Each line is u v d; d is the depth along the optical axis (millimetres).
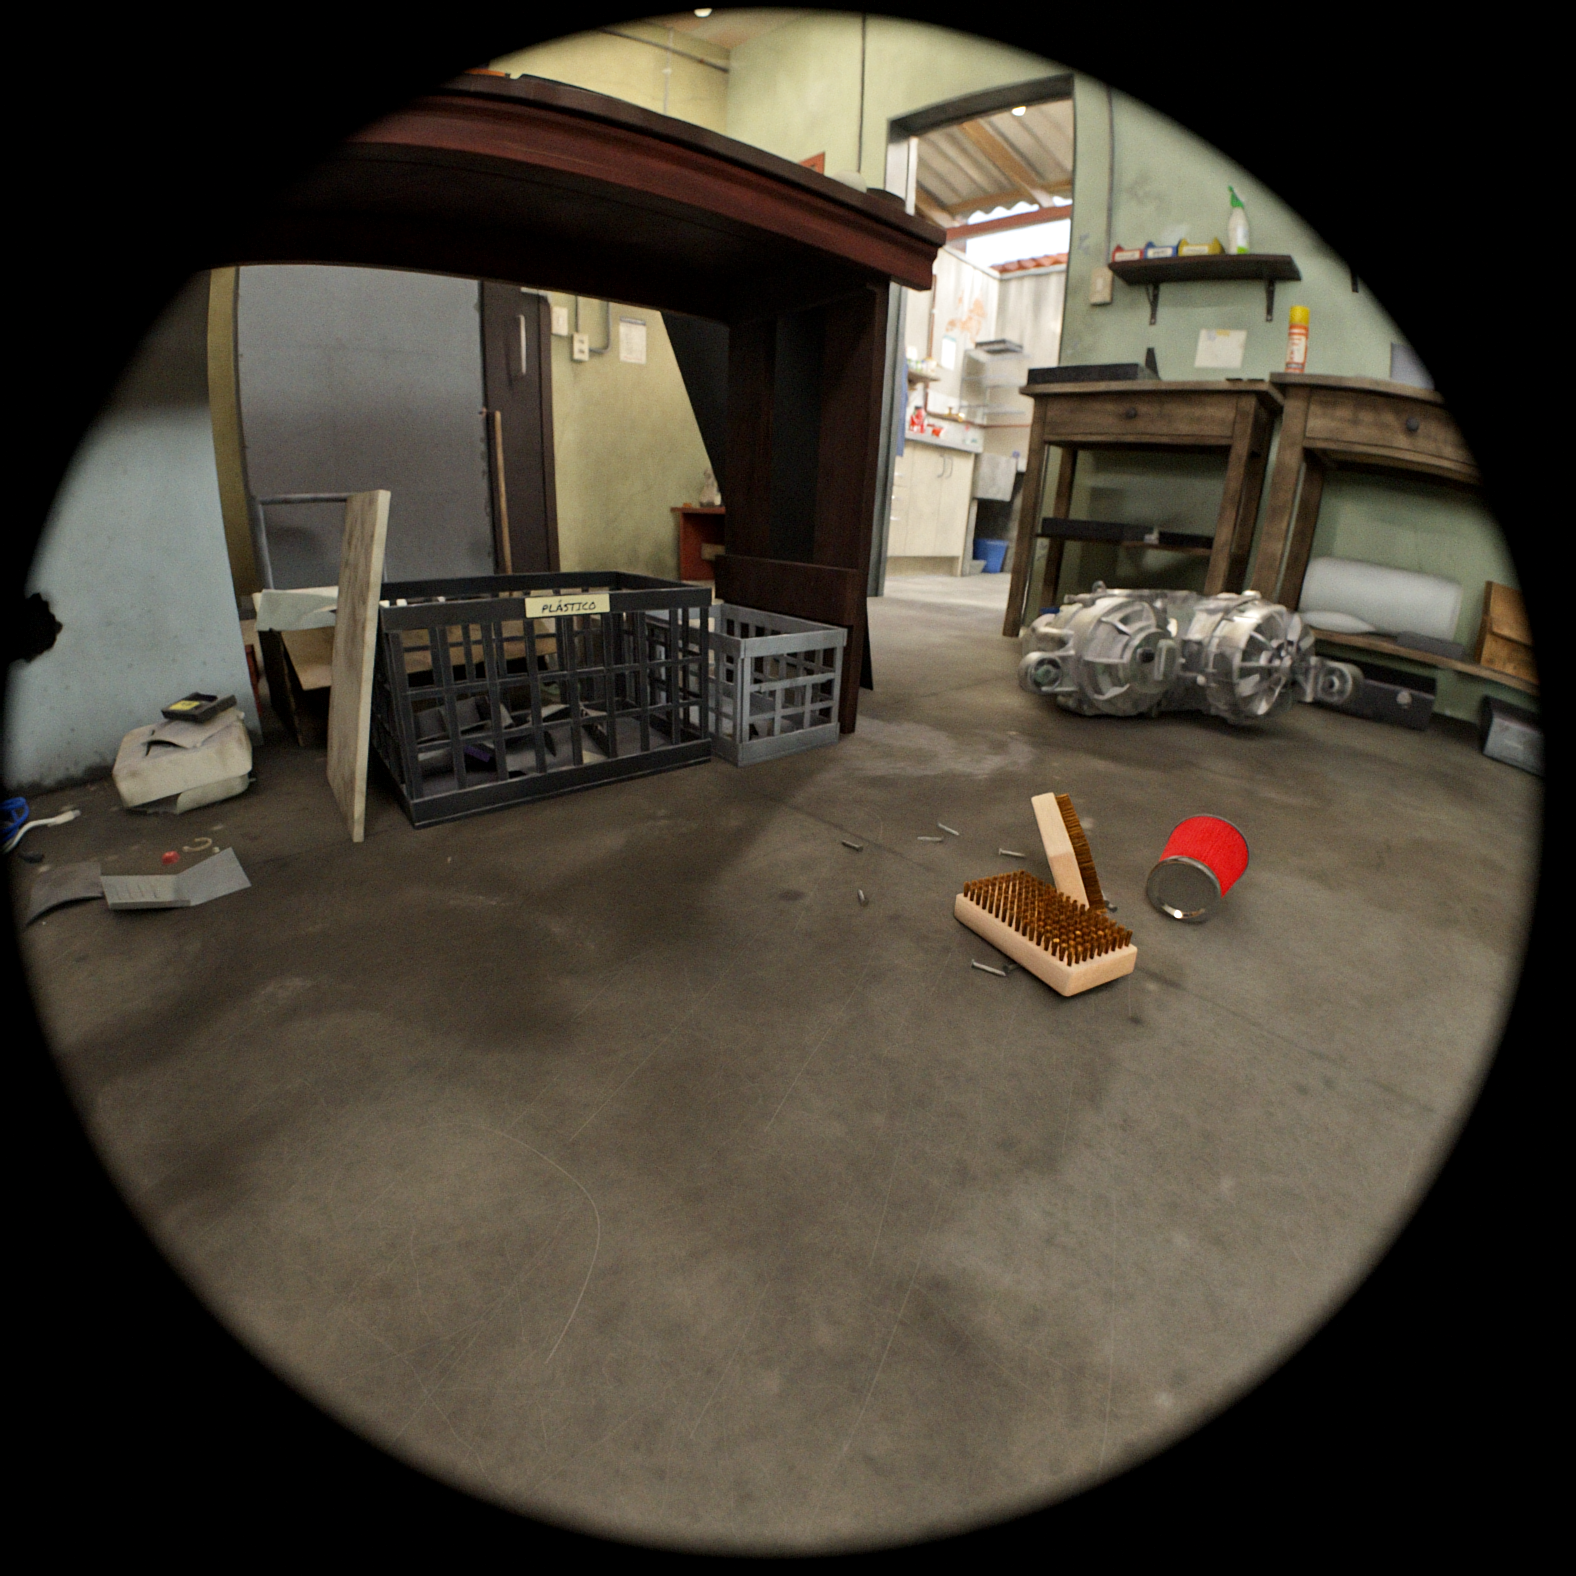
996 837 847
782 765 1059
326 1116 410
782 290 1068
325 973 545
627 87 2684
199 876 664
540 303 2768
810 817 881
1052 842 656
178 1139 372
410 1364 277
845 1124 435
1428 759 1260
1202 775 1096
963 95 2202
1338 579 1628
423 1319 300
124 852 703
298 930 598
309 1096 424
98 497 790
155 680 924
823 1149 417
